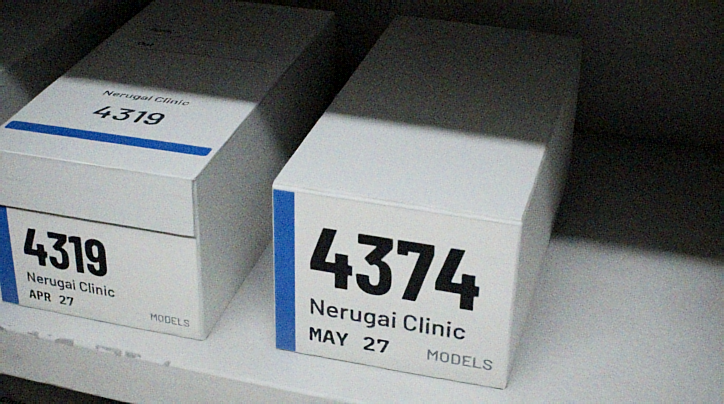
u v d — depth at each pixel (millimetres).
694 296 580
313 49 637
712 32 686
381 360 524
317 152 522
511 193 494
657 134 725
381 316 514
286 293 521
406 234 492
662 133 723
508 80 592
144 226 517
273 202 502
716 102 705
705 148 717
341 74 766
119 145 524
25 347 548
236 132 542
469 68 603
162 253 524
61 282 546
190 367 525
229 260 558
